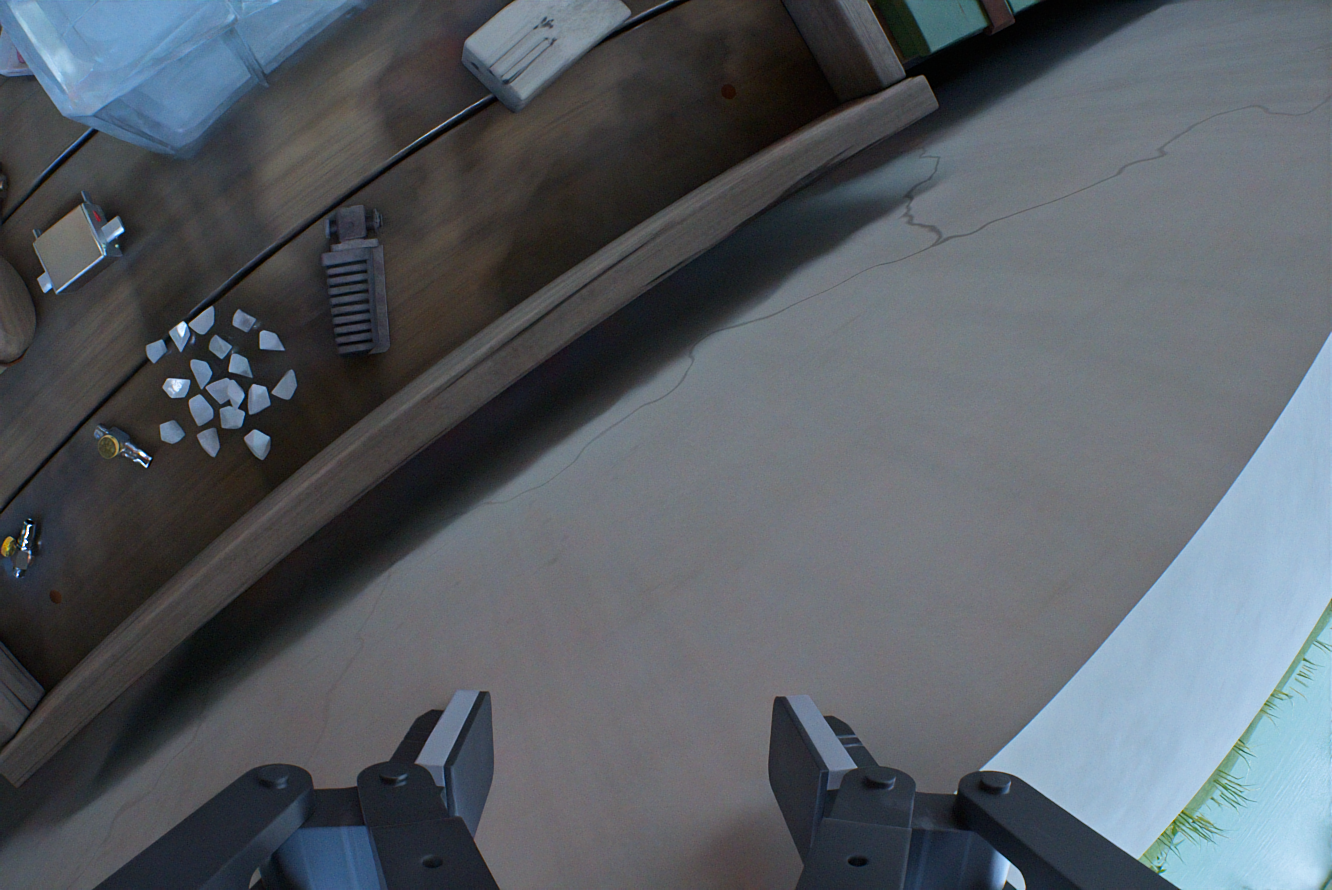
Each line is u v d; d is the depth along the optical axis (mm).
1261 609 172
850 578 207
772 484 277
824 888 67
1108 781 156
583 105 479
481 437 582
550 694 236
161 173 384
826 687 176
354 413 475
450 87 444
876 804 93
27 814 454
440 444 651
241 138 400
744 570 240
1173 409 180
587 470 394
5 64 305
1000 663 152
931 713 152
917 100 470
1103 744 150
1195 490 155
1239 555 156
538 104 468
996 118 587
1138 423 185
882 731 155
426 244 466
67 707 353
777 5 507
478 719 125
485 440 566
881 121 464
